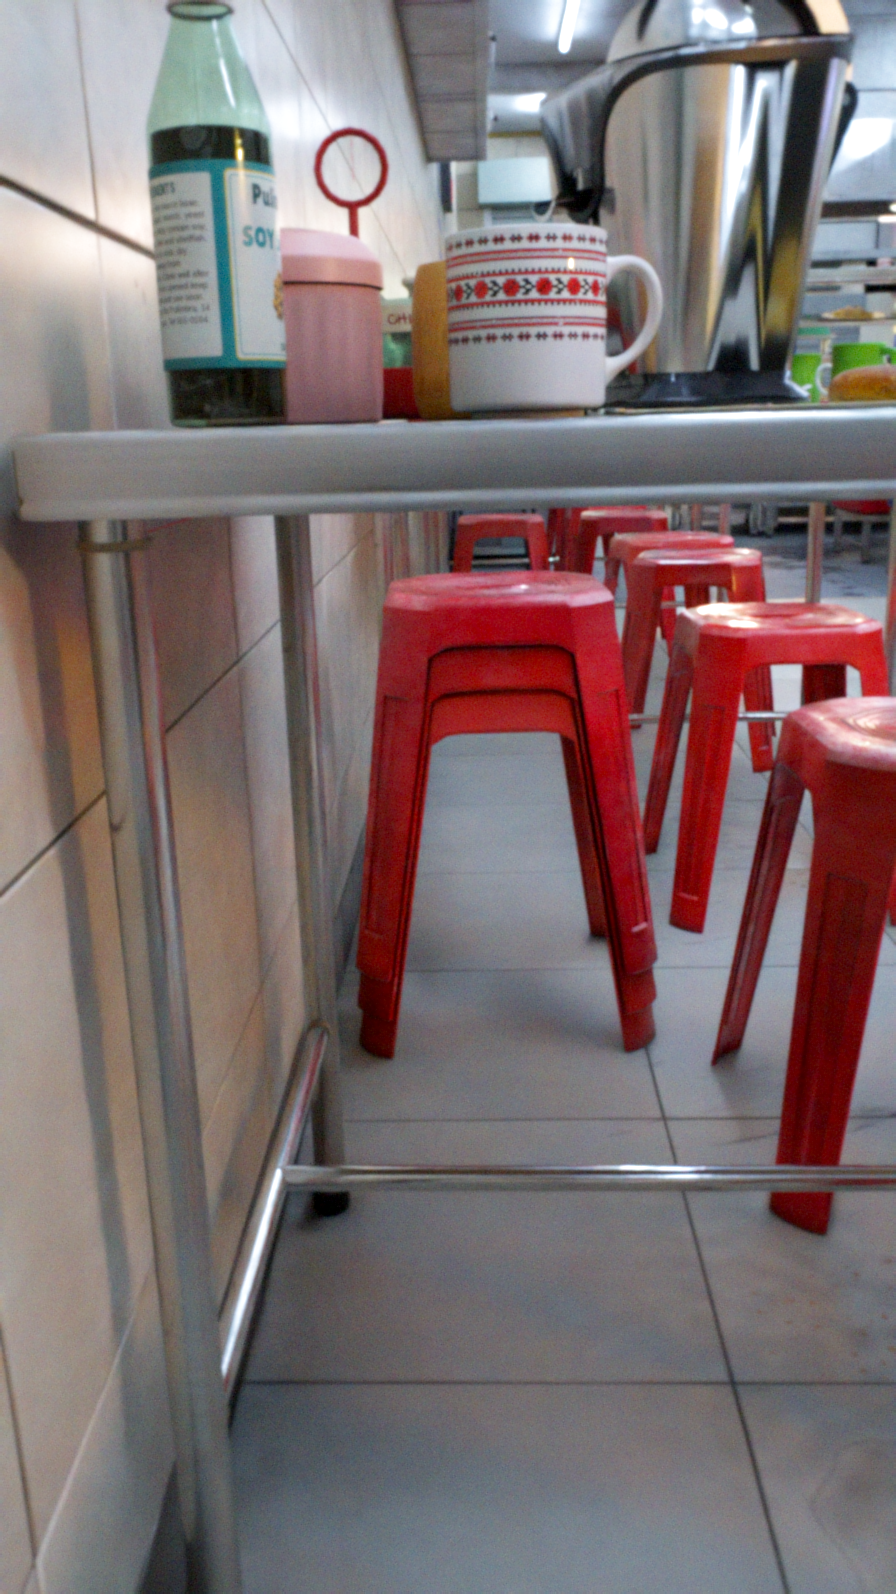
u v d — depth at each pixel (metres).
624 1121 1.397
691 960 1.804
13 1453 0.554
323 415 0.703
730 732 1.846
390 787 1.501
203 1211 0.669
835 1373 1.024
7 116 0.574
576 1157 1.331
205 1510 0.711
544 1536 0.881
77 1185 0.643
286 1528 0.894
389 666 1.491
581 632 1.456
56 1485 0.605
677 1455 0.946
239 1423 0.989
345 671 1.899
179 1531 0.834
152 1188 0.658
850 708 1.324
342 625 1.871
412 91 4.191
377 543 2.039
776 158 0.819
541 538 3.992
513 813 2.501
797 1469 0.931
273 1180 0.942
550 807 2.533
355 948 1.881
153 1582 0.769
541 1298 1.120
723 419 0.511
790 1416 0.980
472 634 1.451
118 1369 0.707
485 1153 1.344
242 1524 0.898
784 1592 0.835
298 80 1.512
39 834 0.598
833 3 0.881
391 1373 1.037
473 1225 1.224
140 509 0.530
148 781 0.597
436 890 2.103
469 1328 1.086
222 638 1.022
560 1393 1.010
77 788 0.655
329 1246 1.199
